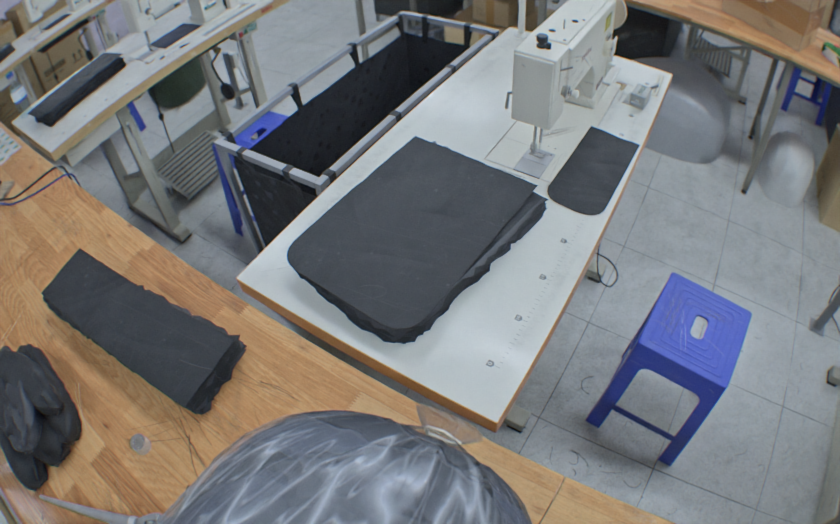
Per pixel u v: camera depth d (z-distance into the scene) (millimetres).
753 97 2691
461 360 830
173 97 2819
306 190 1716
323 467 530
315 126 1623
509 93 1052
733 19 1741
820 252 1861
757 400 1467
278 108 2749
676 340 1166
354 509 482
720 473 1324
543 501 666
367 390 803
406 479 530
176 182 2248
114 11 3742
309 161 1668
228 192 1946
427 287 872
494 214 975
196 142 2399
